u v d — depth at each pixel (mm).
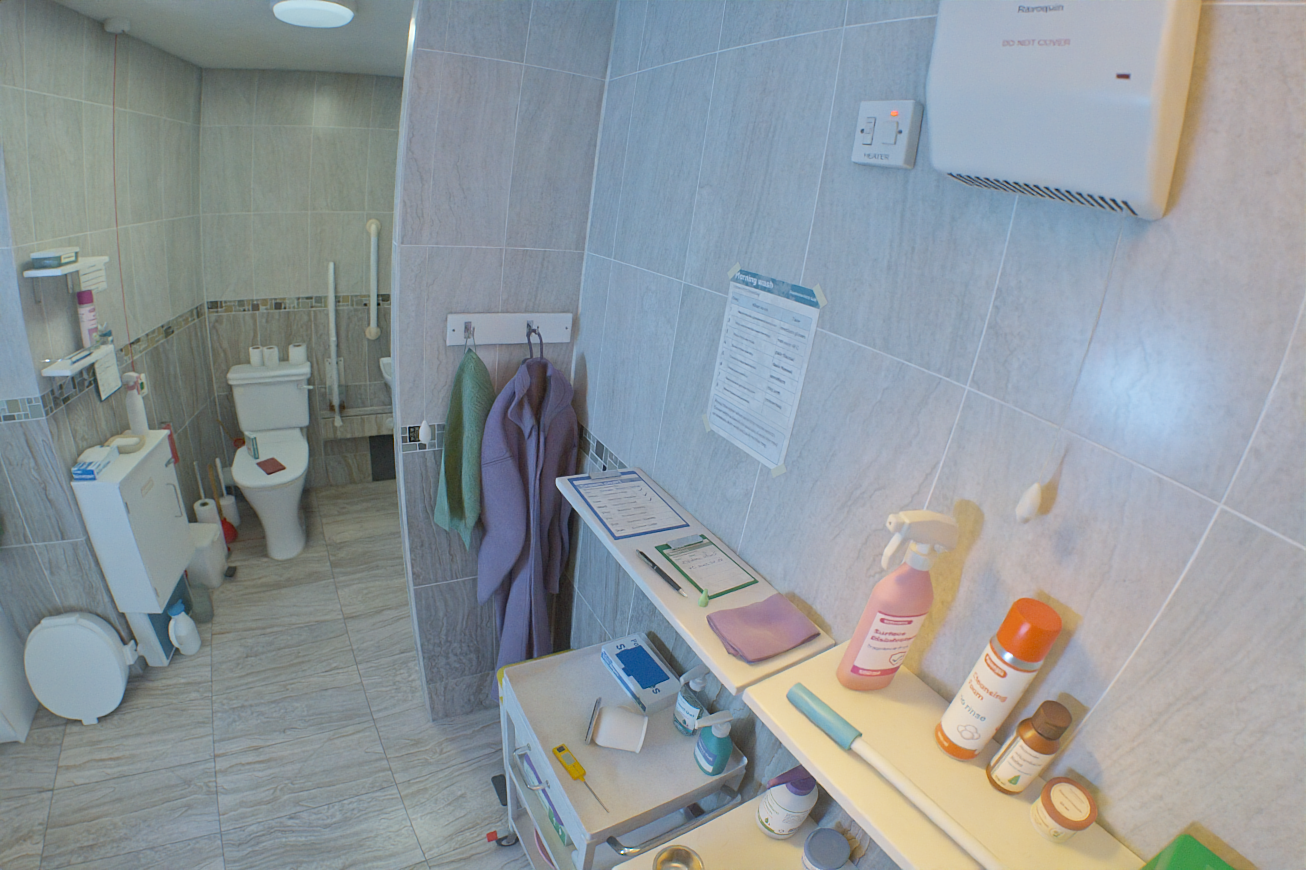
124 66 1315
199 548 2030
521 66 1119
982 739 511
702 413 1042
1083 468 474
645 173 1130
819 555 815
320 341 2789
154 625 1620
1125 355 427
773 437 881
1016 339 528
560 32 1123
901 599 576
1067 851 404
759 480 922
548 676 1142
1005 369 543
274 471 2282
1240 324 329
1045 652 462
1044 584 514
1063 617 493
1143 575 419
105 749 1272
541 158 1242
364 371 2988
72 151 1155
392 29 1618
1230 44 282
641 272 1181
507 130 1173
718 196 936
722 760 929
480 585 1574
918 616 586
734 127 876
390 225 2739
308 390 2797
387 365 2964
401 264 1184
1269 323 307
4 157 877
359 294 2804
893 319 667
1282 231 286
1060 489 497
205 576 2094
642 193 1148
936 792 490
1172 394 390
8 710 1124
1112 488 447
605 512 1058
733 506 986
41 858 885
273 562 2406
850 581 764
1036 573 522
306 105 2252
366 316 2872
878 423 705
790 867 750
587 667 1184
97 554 1409
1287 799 273
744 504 960
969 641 597
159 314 1899
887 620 586
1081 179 380
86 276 1338
